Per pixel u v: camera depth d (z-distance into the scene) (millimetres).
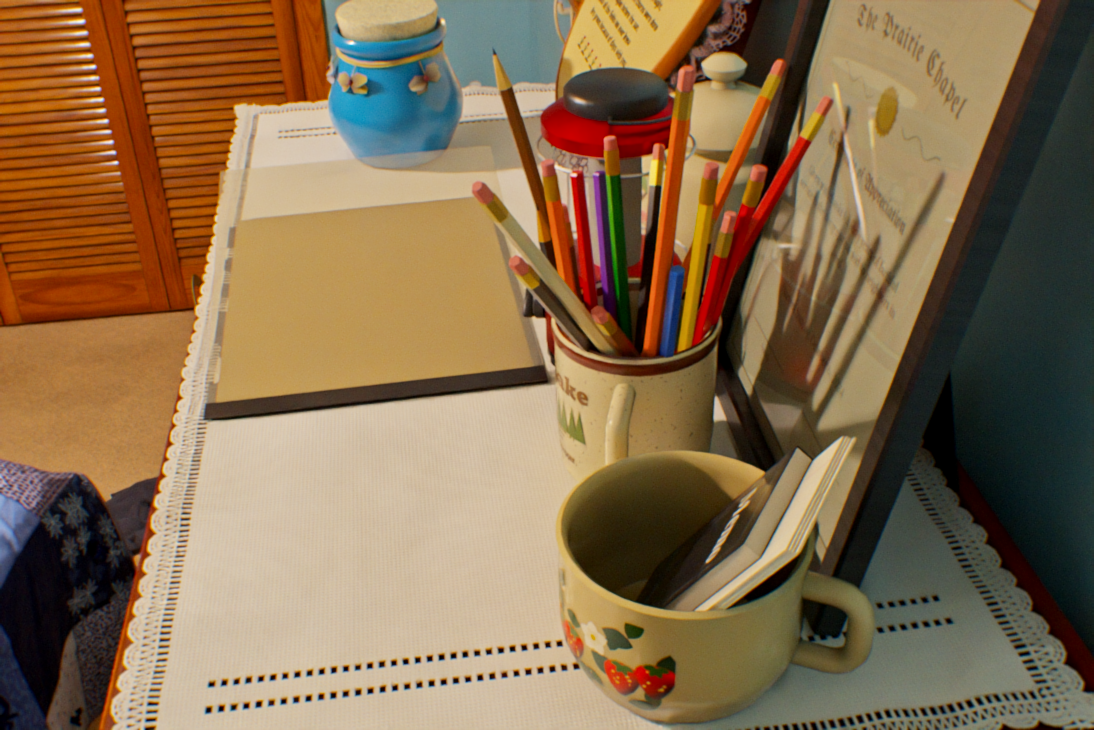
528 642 561
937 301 468
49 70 2954
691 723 515
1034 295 615
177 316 3328
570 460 650
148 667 557
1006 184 440
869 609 495
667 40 870
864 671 538
